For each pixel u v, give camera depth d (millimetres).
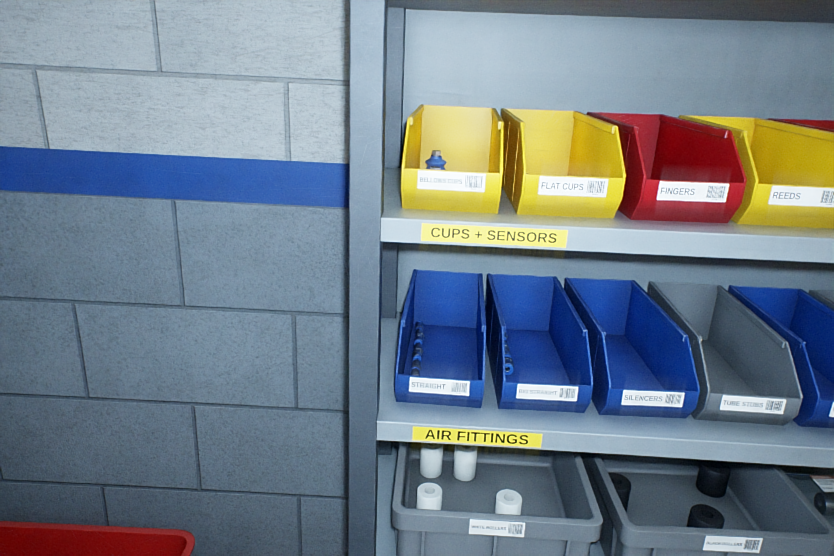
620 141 763
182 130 1034
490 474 1121
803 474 1146
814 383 774
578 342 843
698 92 957
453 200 710
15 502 1309
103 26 985
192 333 1161
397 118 960
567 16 929
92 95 1021
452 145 943
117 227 1096
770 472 991
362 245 691
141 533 1154
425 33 944
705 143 776
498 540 870
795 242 674
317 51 984
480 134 934
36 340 1178
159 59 998
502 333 806
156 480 1277
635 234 678
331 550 1321
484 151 942
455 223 682
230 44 986
